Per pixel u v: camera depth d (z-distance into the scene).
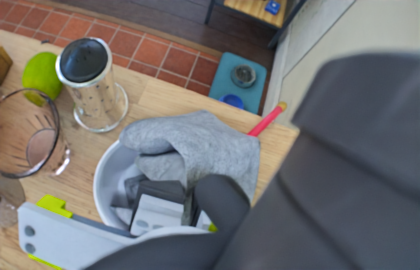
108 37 1.349
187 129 0.214
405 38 0.477
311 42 1.056
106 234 0.107
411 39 0.456
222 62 1.449
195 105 0.352
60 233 0.102
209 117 0.333
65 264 0.106
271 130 0.366
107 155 0.242
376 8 0.620
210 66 1.430
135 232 0.115
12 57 0.311
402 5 0.501
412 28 0.456
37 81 0.261
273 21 1.354
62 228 0.102
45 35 1.269
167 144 0.223
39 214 0.100
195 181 0.192
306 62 1.066
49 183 0.281
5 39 0.315
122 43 1.357
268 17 1.355
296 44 1.252
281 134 0.368
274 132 0.366
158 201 0.138
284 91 1.234
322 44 0.950
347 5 0.798
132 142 0.236
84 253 0.105
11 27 1.232
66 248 0.104
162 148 0.227
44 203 0.118
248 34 1.557
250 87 1.442
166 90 0.349
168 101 0.345
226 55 1.469
